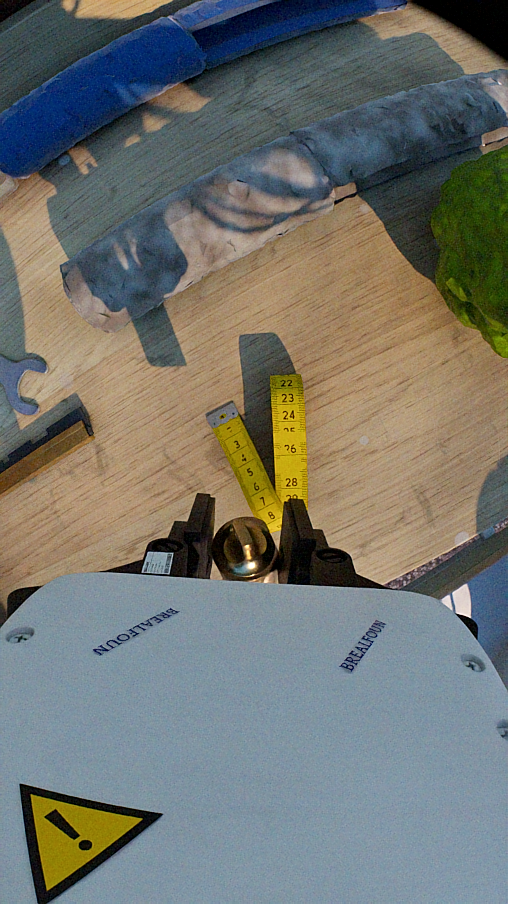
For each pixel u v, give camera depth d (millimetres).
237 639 73
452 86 151
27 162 241
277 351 269
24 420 317
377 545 281
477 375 241
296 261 252
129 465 307
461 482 259
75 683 62
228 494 296
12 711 56
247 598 88
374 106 172
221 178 202
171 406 291
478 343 236
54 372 304
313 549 131
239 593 91
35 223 281
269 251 254
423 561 276
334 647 69
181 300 274
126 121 248
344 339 257
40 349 302
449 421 252
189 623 78
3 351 309
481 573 328
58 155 254
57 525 330
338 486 279
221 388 282
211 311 272
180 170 252
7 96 240
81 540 328
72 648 71
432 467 262
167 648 70
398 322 246
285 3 179
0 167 242
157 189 258
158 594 90
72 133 233
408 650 68
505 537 341
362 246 240
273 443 282
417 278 236
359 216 235
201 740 50
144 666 66
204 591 92
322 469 279
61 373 303
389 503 274
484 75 142
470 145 189
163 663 66
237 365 276
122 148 255
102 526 322
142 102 235
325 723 52
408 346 248
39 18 172
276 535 295
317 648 69
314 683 60
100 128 253
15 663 67
